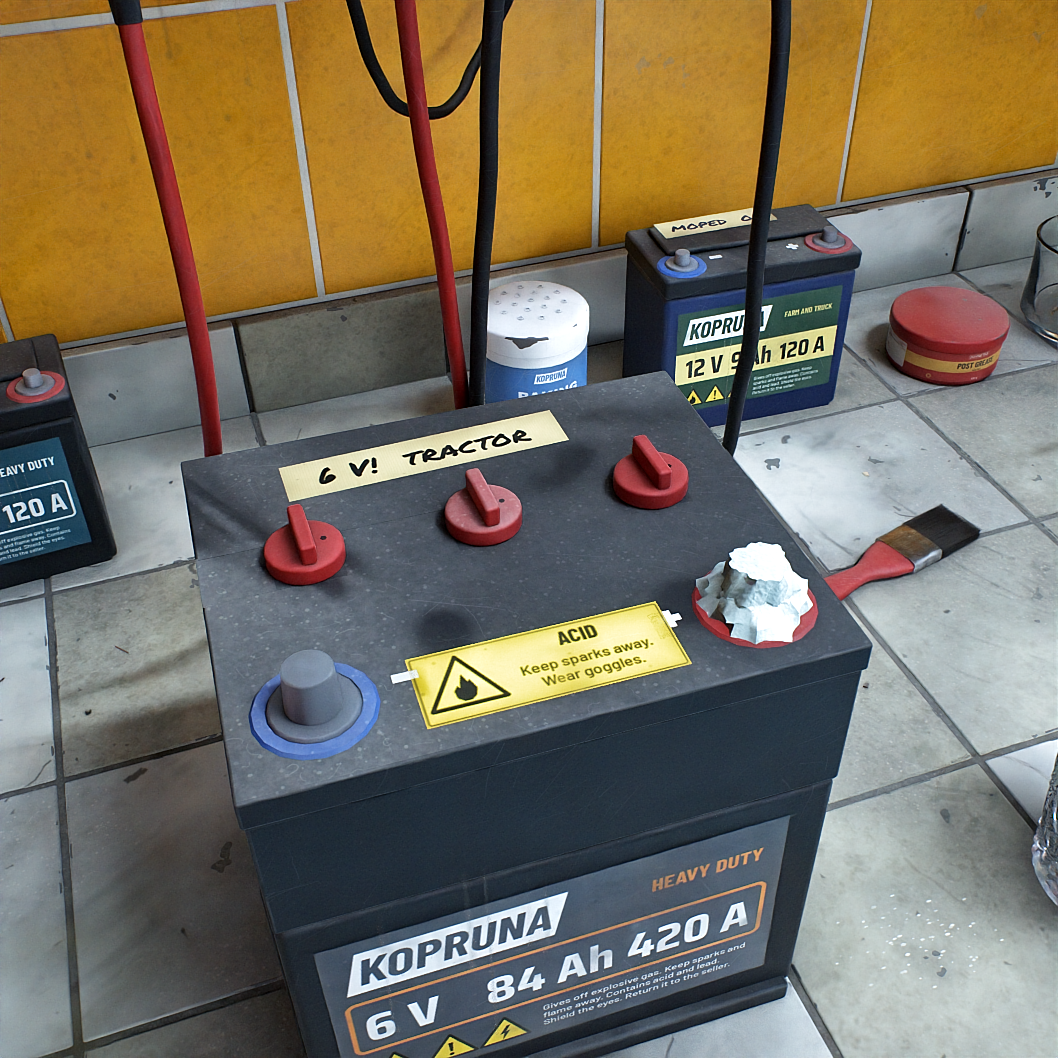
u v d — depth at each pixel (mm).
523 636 385
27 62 690
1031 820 577
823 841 569
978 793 589
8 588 717
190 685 654
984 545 731
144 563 732
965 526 731
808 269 772
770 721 390
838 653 378
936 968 518
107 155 736
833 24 849
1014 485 776
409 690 368
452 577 408
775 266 764
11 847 574
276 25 724
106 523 720
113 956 529
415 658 378
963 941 527
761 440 819
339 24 736
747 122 873
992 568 715
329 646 383
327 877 370
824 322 804
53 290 776
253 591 404
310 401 867
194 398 834
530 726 356
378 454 462
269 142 765
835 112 893
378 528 429
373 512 436
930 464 795
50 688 655
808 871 458
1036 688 641
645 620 389
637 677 371
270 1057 493
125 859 568
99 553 729
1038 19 903
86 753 618
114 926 541
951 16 877
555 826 390
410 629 389
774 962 495
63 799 597
